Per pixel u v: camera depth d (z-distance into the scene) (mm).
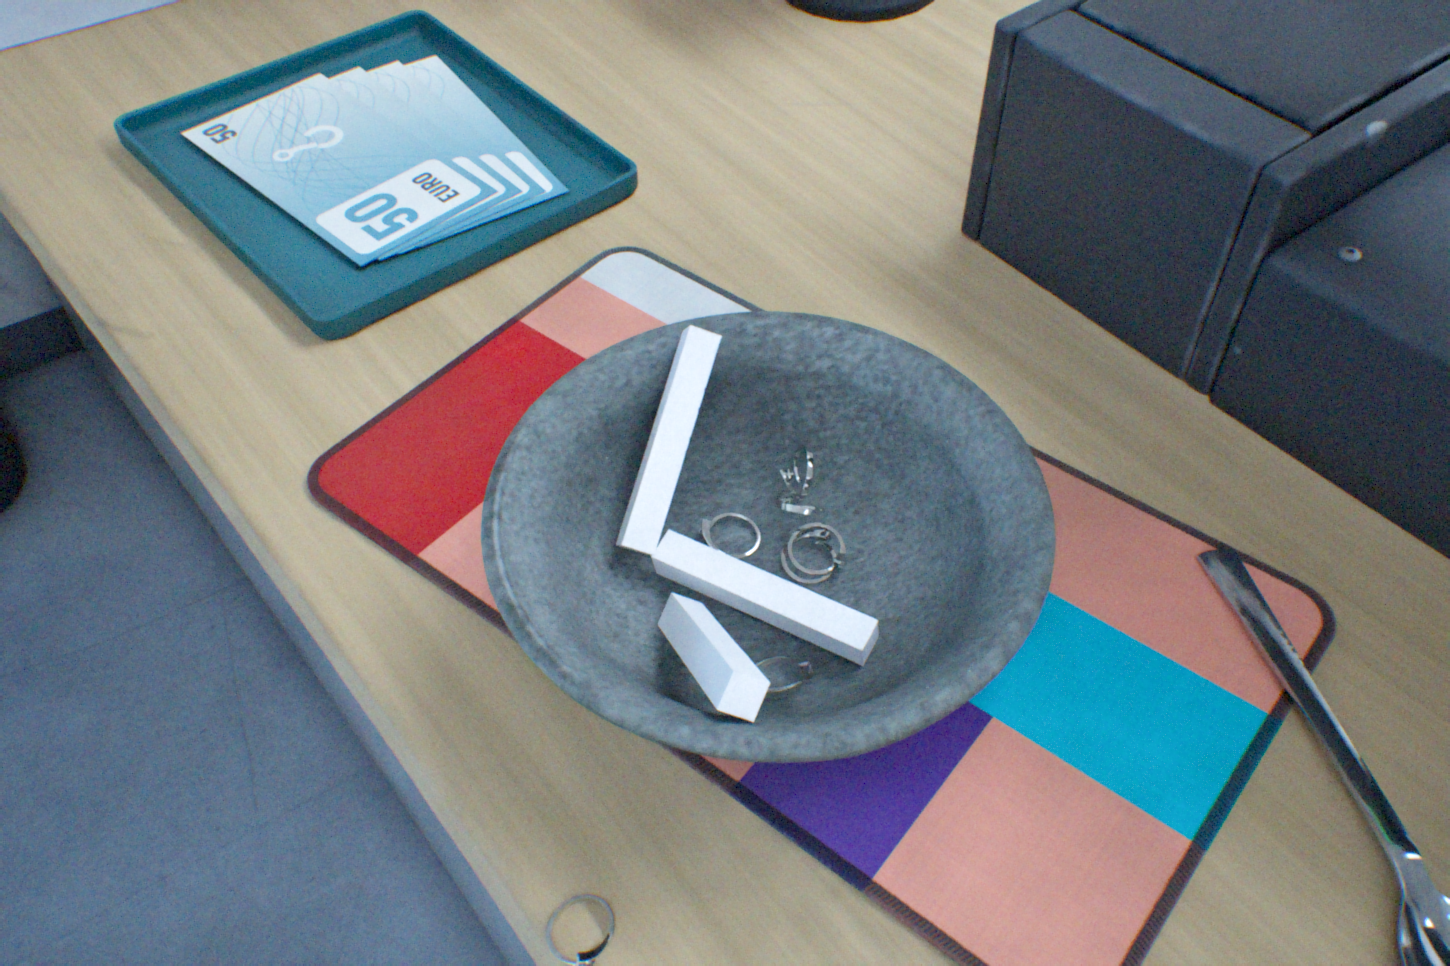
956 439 447
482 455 513
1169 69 508
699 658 394
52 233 607
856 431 474
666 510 448
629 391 461
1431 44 514
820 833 406
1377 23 525
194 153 645
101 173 638
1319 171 470
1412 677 450
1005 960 381
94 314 574
